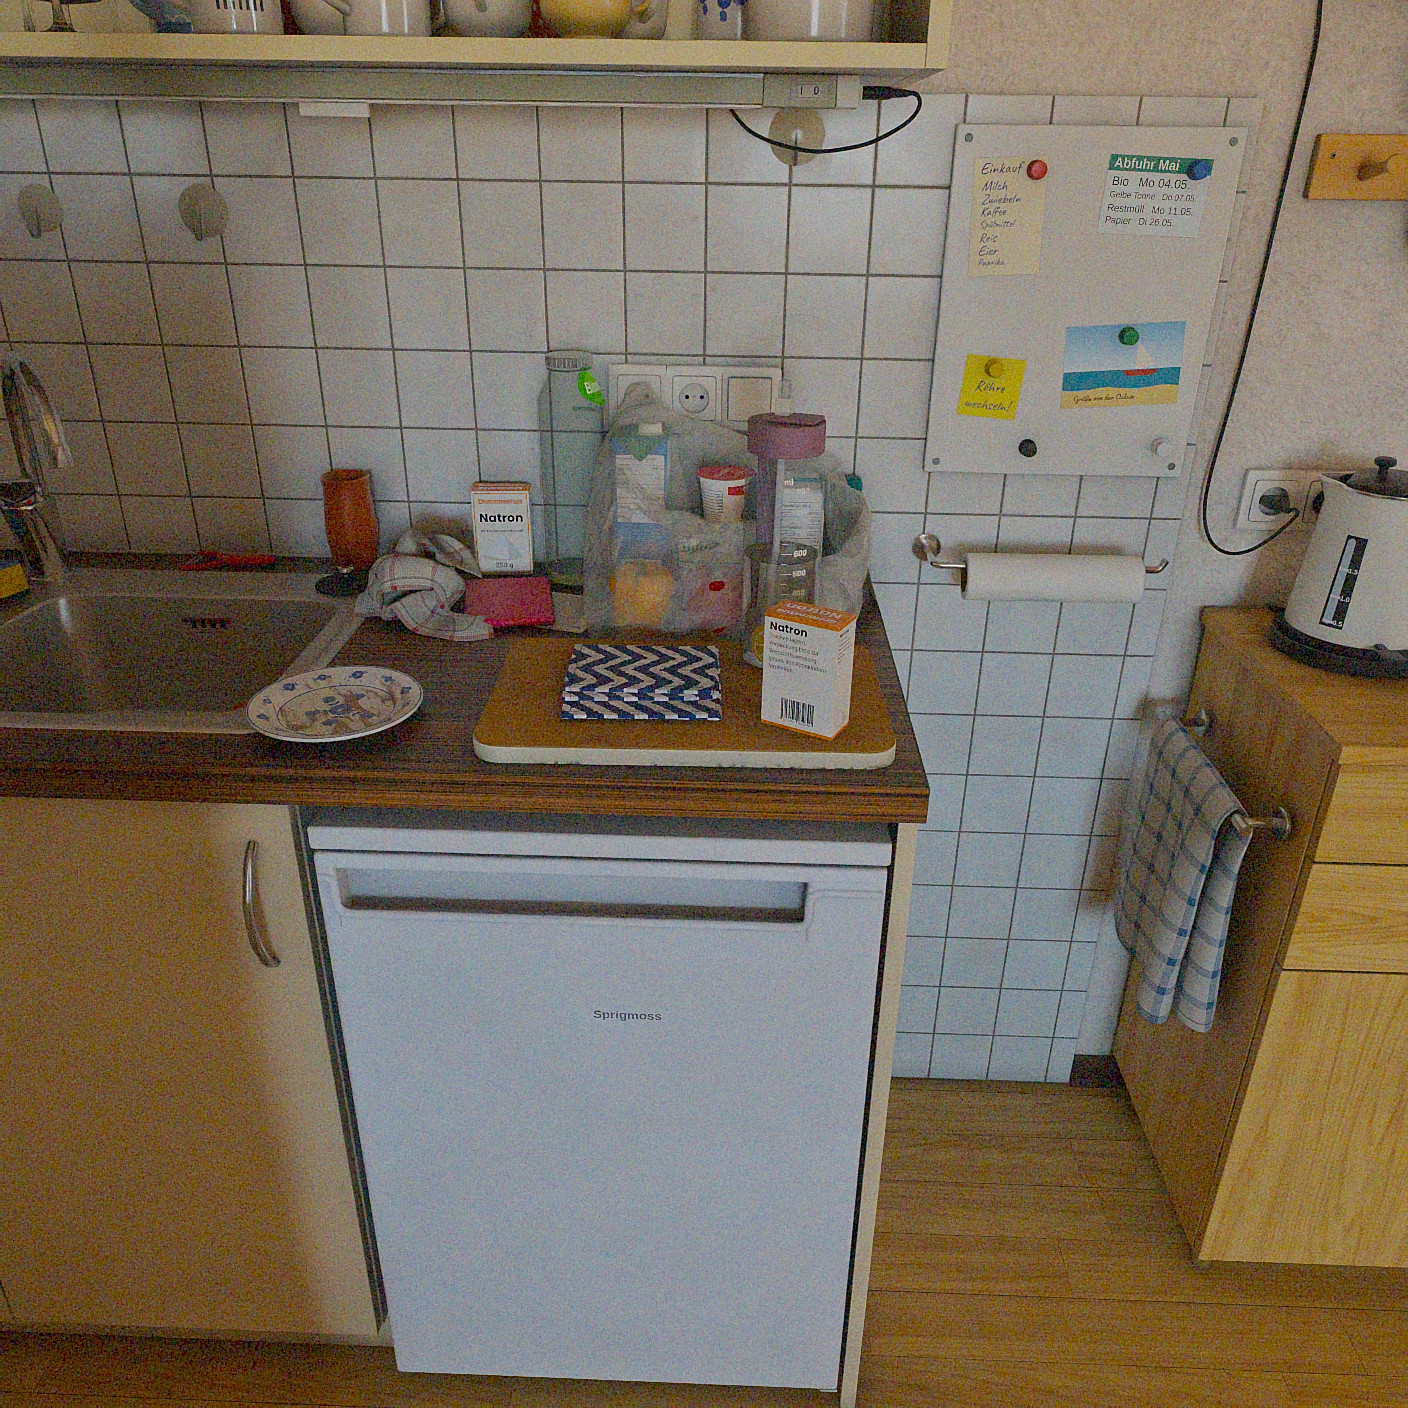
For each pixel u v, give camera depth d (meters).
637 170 1.358
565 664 1.216
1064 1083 1.955
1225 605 1.578
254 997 1.184
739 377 1.448
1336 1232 1.519
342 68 1.102
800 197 1.365
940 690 1.640
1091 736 1.664
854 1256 1.324
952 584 1.571
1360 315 1.409
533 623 1.351
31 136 1.364
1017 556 1.466
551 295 1.423
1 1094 1.256
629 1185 1.264
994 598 1.474
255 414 1.500
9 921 1.151
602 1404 1.443
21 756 1.057
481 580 1.464
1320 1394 1.468
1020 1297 1.587
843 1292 1.329
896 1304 1.574
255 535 1.572
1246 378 1.446
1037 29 1.289
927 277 1.400
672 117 1.332
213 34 1.020
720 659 1.234
